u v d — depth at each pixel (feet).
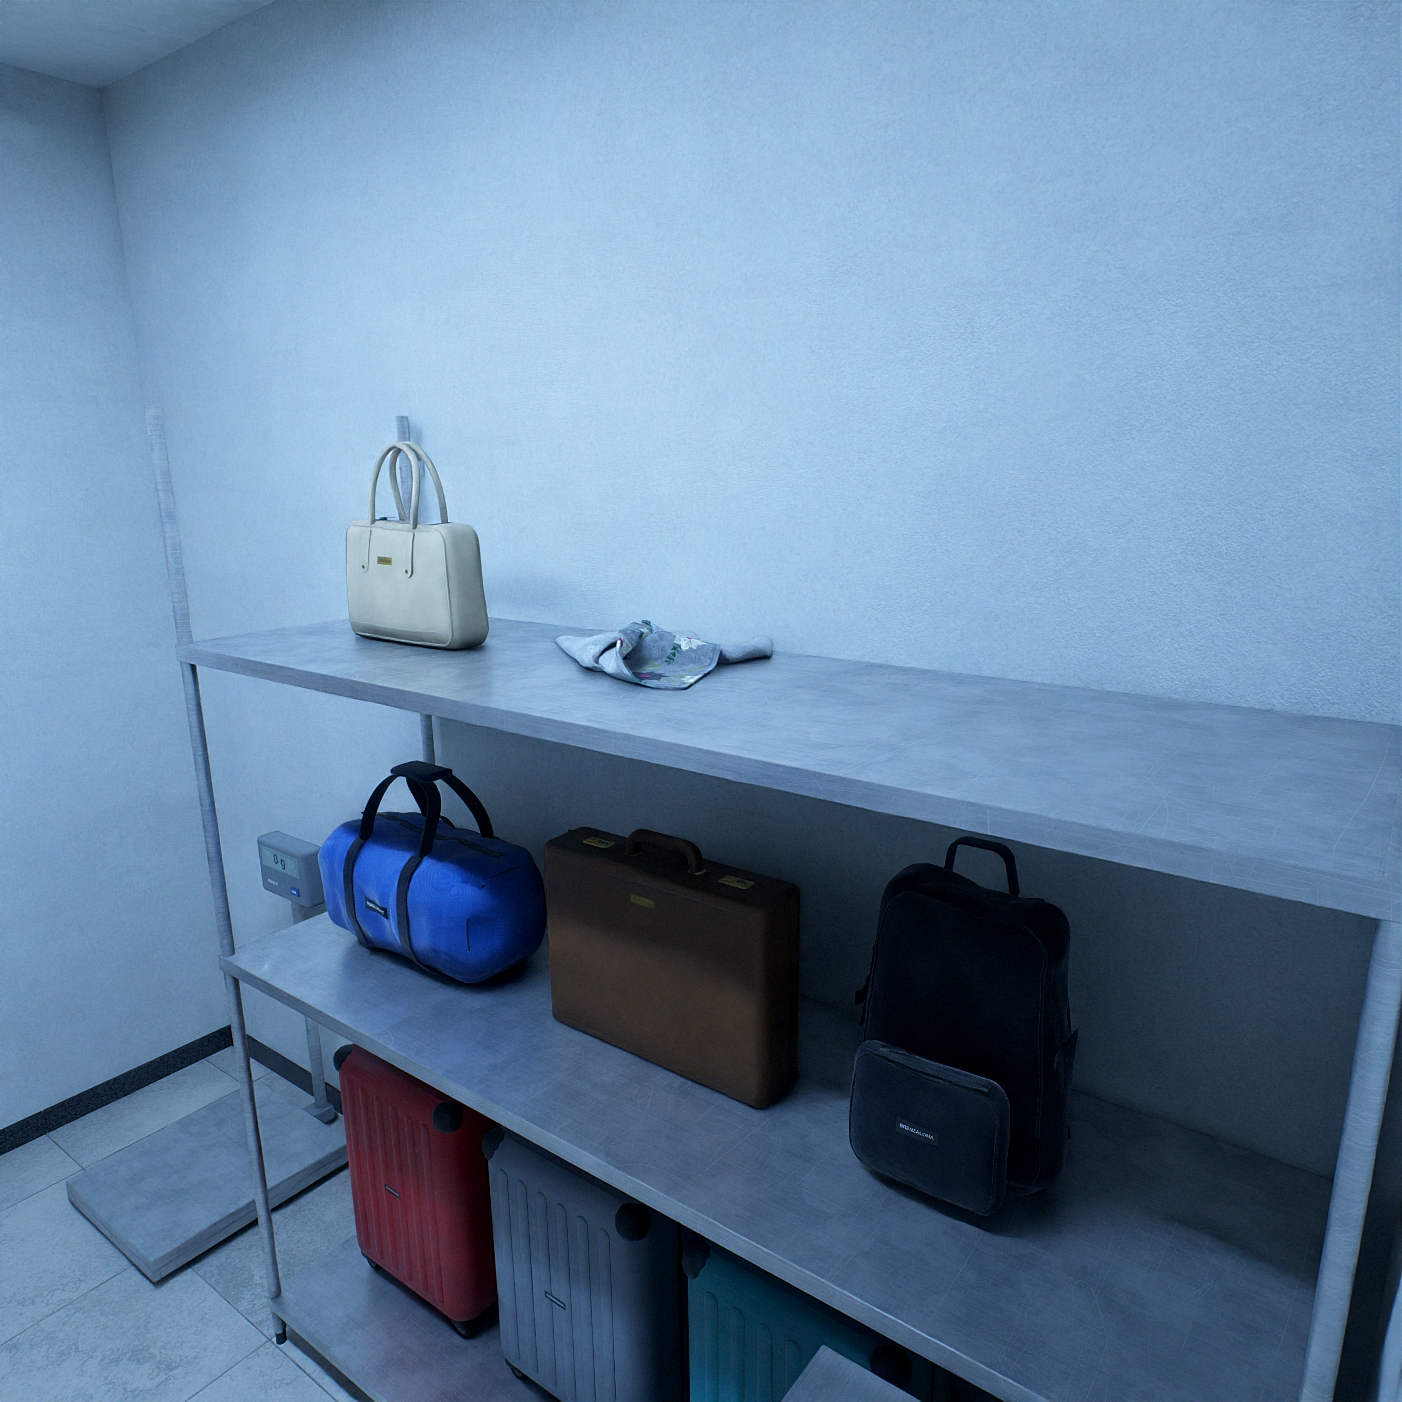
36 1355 6.853
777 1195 4.136
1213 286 3.880
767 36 4.770
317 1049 9.029
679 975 4.796
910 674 4.715
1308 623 3.914
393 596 5.513
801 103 4.735
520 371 6.165
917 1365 4.383
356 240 6.838
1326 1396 2.696
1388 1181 4.138
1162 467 4.115
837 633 5.190
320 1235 7.900
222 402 8.239
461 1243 6.232
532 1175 5.544
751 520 5.369
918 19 4.340
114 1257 7.701
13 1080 8.892
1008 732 3.695
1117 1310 3.557
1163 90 3.850
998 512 4.560
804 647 5.328
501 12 5.699
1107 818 2.802
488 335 6.267
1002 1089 3.803
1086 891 4.666
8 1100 8.881
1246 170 3.742
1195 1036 4.497
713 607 5.637
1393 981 2.402
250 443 8.111
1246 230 3.779
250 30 7.072
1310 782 3.090
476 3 5.795
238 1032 6.334
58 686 8.758
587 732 3.874
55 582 8.629
